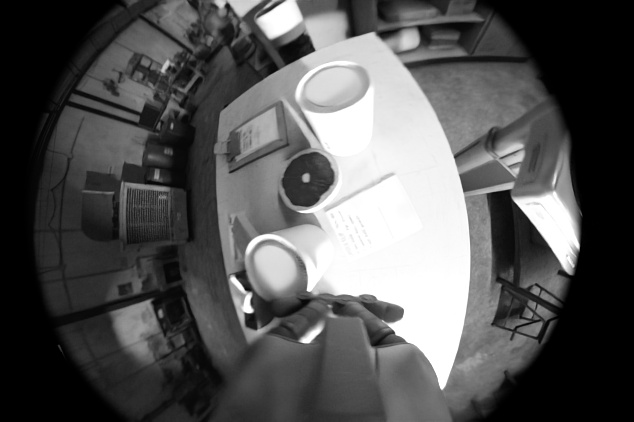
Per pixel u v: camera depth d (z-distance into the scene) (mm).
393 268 200
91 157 1146
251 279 173
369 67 212
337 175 190
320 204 193
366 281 218
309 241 177
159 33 1717
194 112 2622
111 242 1517
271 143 297
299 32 430
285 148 295
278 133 290
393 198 204
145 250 2219
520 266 308
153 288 2142
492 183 243
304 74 281
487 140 190
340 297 93
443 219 167
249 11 520
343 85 125
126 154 1918
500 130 152
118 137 1672
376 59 203
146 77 1964
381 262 209
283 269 151
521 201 81
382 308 74
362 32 667
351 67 121
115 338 929
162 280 2133
